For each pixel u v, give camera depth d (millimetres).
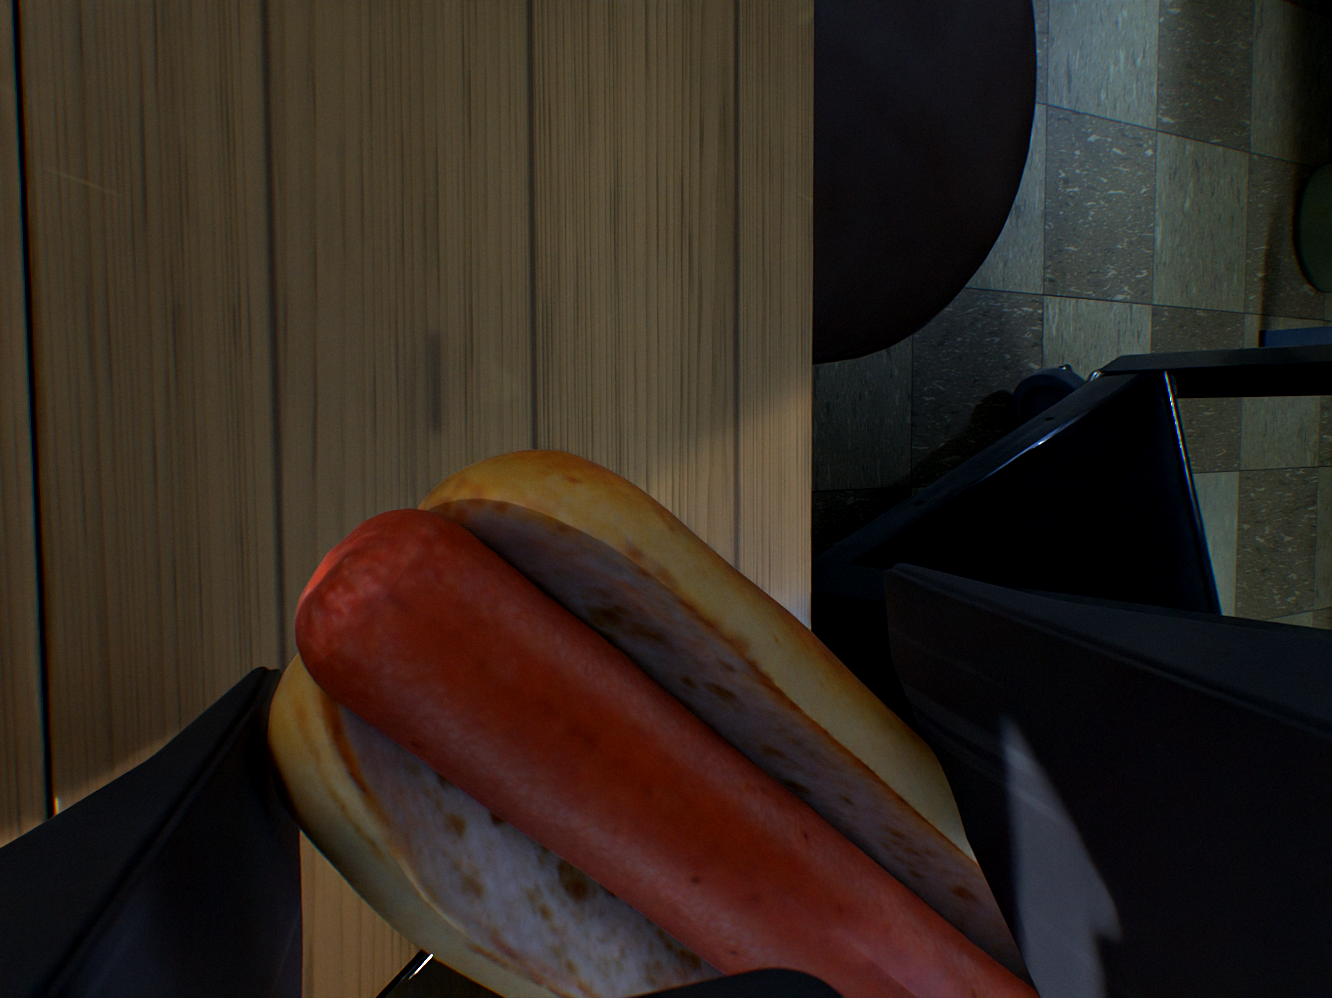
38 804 185
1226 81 1668
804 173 268
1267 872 82
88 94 184
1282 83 1752
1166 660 92
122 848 79
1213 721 85
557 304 233
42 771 186
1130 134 1548
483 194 223
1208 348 1680
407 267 215
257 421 201
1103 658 97
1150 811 94
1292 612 1856
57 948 66
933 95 631
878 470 1319
